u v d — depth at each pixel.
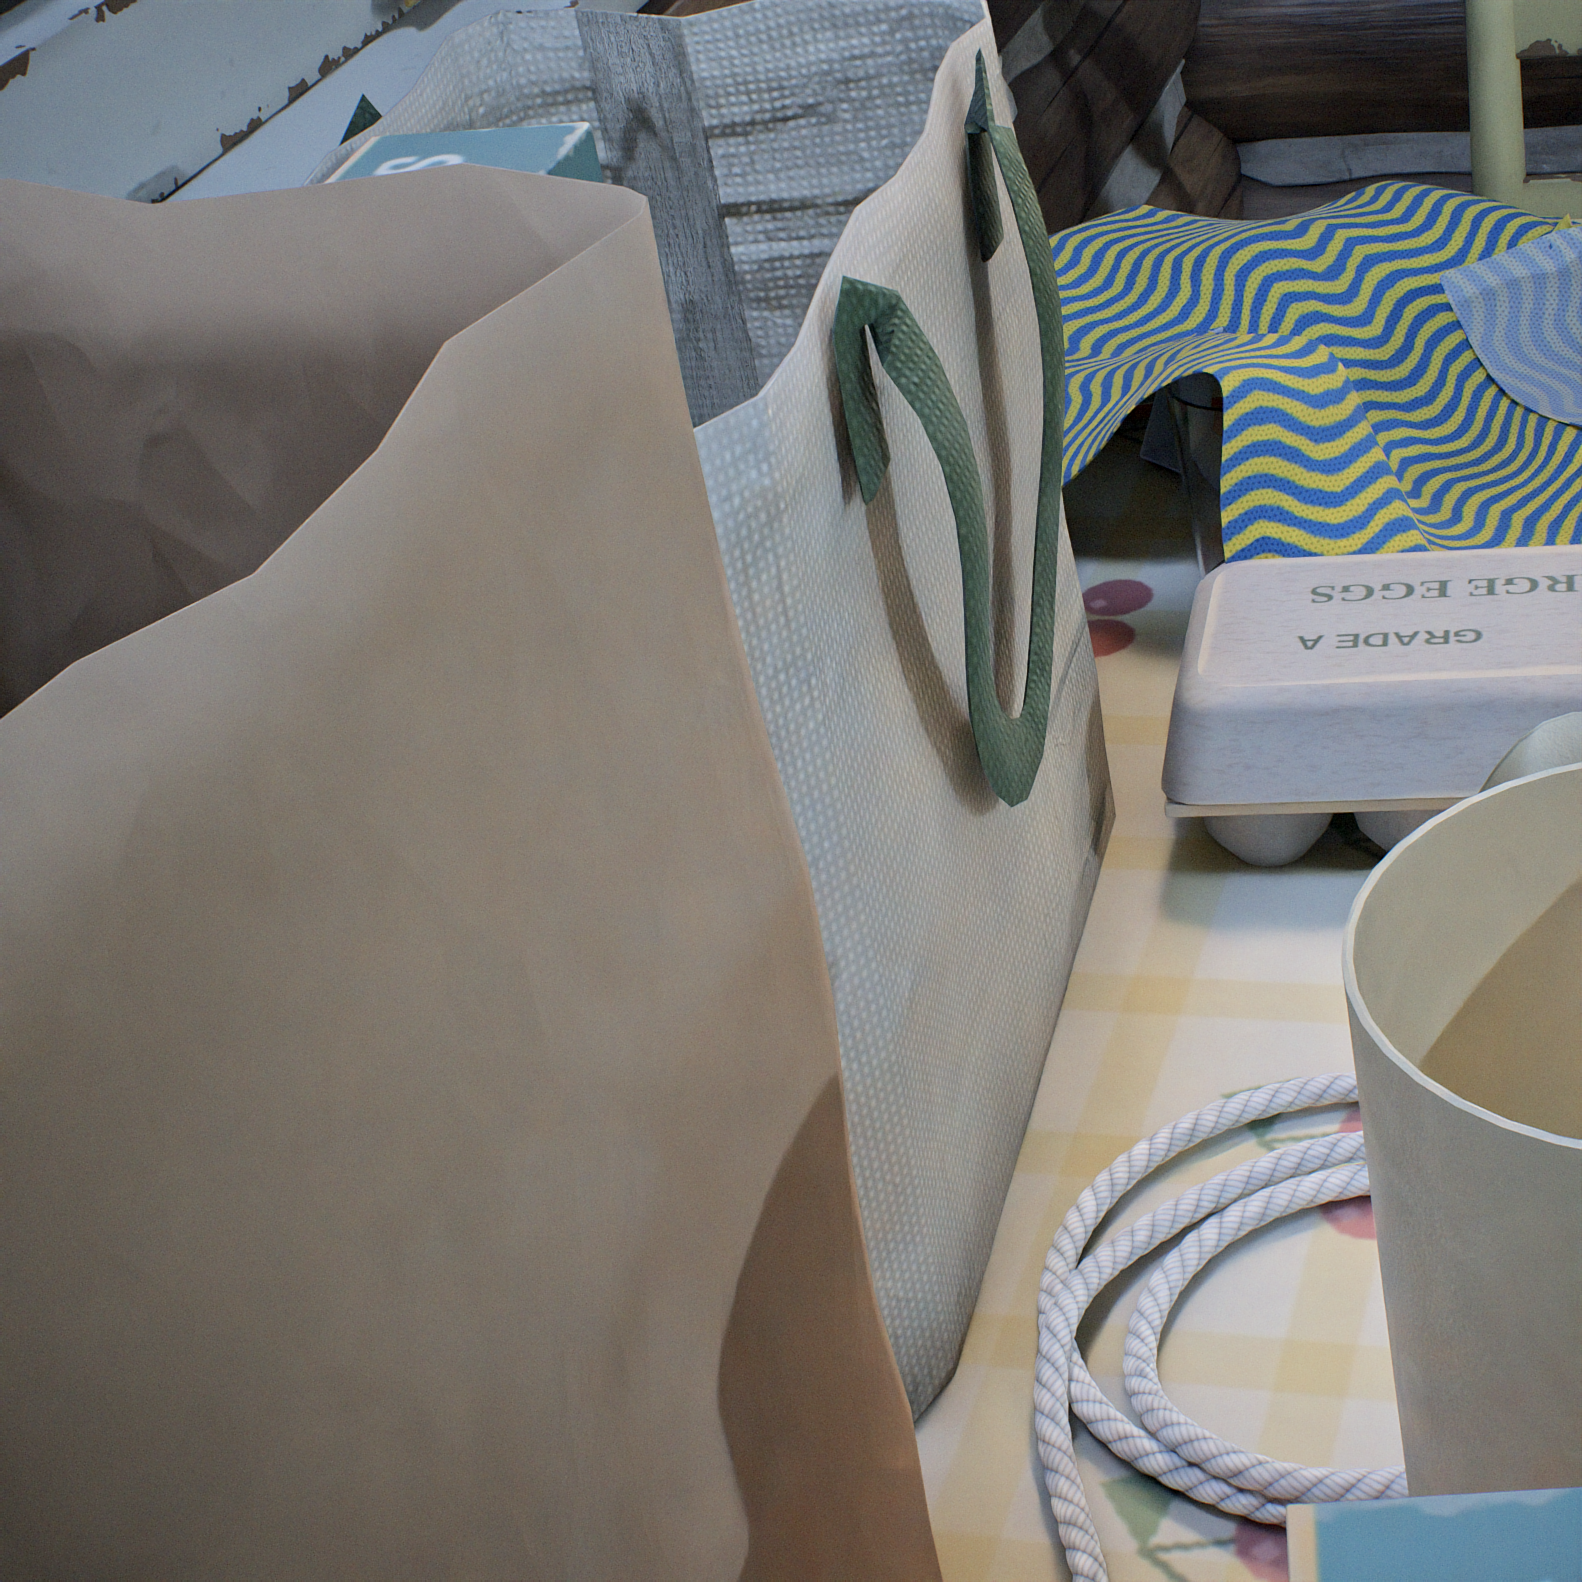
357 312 0.536
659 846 0.517
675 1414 0.532
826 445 0.664
